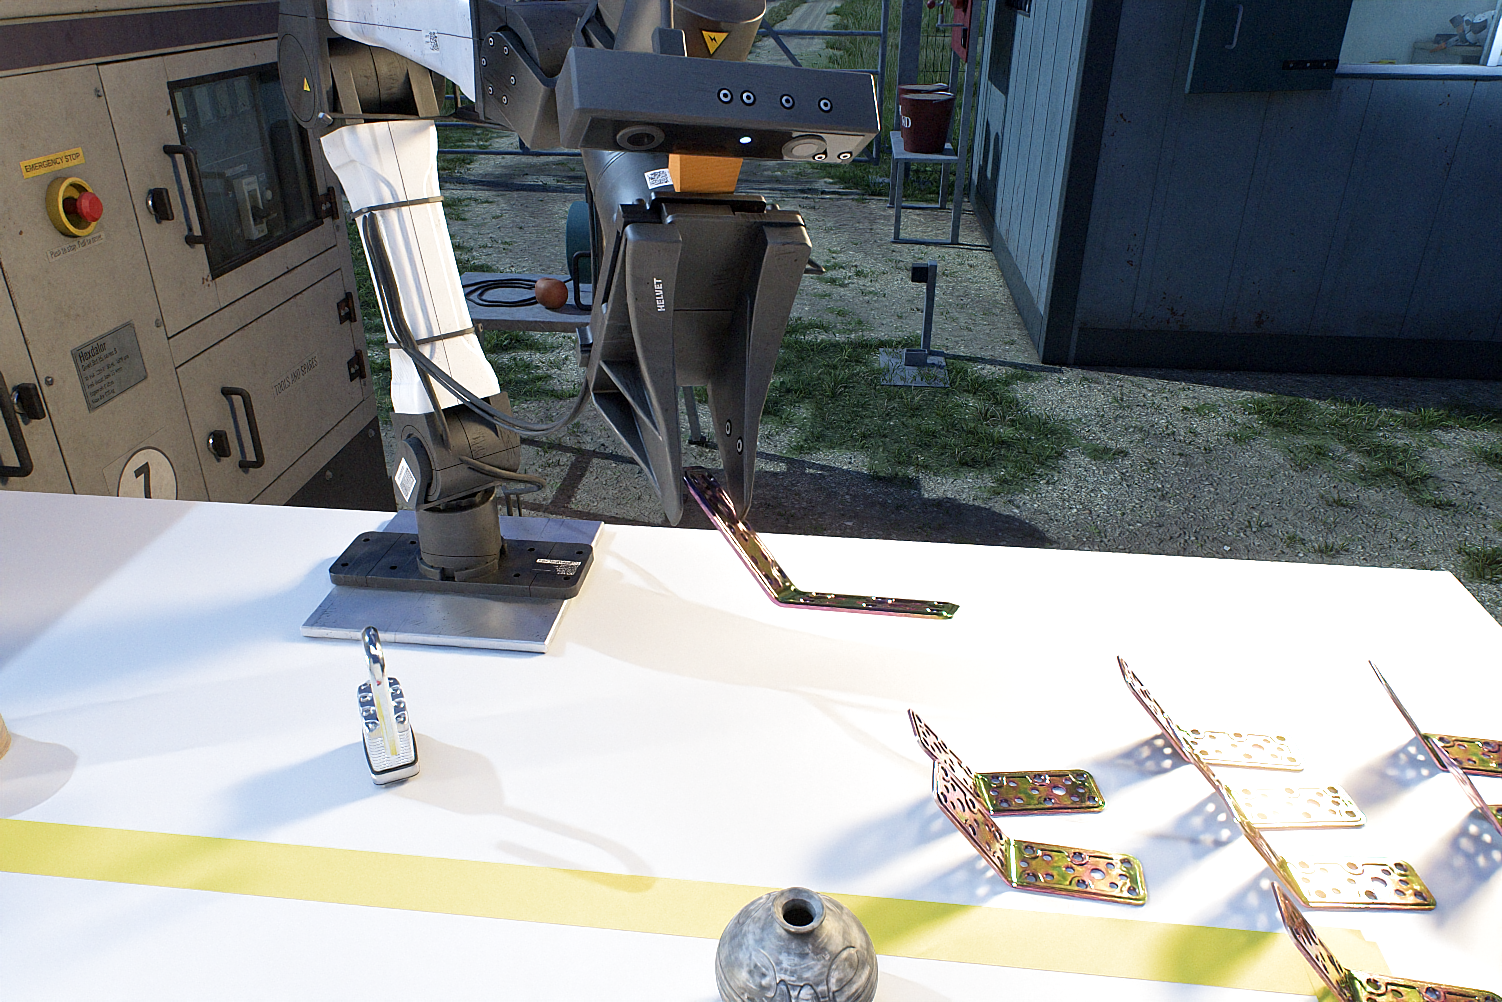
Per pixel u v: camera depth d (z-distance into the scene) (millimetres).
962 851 601
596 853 598
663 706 715
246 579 857
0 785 645
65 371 1559
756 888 576
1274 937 549
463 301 753
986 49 5923
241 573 865
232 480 2006
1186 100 3405
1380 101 3351
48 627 795
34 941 544
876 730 694
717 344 488
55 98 1514
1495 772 658
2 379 1380
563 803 633
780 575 466
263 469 2114
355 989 519
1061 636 790
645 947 542
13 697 720
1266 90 3237
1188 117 3428
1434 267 3568
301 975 526
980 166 5939
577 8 526
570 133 395
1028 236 4274
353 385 2488
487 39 518
